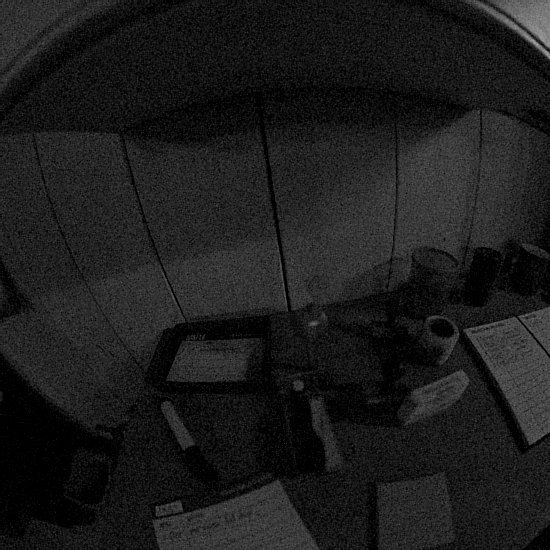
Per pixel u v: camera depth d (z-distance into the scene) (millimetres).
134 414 239
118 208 274
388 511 119
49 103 68
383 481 149
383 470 159
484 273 286
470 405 185
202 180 274
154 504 138
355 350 303
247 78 167
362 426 207
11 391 444
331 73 170
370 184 297
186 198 284
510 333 238
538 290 302
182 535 113
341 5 58
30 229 253
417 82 167
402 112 238
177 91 156
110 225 286
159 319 391
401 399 217
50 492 387
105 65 68
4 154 161
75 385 517
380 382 232
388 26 72
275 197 300
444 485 121
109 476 589
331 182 292
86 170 232
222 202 294
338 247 348
